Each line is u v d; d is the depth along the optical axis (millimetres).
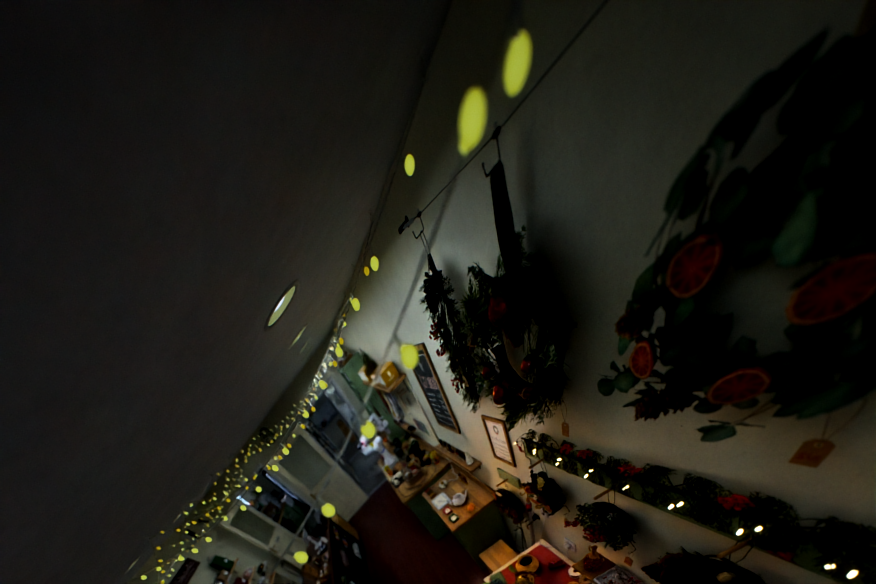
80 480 409
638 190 356
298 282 680
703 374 399
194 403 634
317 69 259
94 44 128
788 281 302
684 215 301
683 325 384
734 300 346
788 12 219
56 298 193
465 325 895
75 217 169
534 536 1772
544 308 543
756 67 243
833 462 363
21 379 213
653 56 284
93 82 136
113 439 411
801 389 313
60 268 182
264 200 329
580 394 664
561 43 331
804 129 214
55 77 125
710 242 271
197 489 2353
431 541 3416
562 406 746
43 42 115
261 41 195
